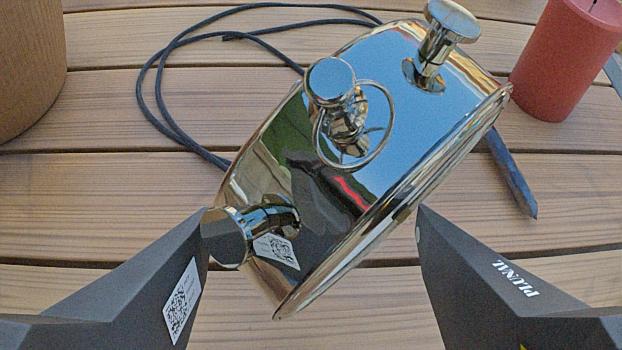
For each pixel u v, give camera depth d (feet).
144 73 1.142
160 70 1.141
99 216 0.896
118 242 0.866
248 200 0.339
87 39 1.227
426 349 0.788
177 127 1.025
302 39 1.276
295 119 0.317
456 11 0.313
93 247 0.854
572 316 0.189
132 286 0.272
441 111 0.308
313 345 0.781
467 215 0.967
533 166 1.066
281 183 0.321
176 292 0.324
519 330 0.231
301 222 0.317
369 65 0.320
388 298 0.844
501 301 0.251
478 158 1.066
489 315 0.267
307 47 1.256
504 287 0.263
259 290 0.393
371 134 0.303
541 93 1.105
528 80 1.122
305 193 0.313
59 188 0.926
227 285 0.836
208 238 0.317
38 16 0.831
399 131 0.301
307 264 0.321
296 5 1.375
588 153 1.139
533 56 1.079
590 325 0.170
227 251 0.308
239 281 0.842
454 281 0.320
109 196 0.926
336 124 0.266
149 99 1.100
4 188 0.912
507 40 1.375
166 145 1.021
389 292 0.851
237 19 1.313
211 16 1.316
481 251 0.311
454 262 0.318
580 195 1.025
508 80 1.233
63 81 1.087
